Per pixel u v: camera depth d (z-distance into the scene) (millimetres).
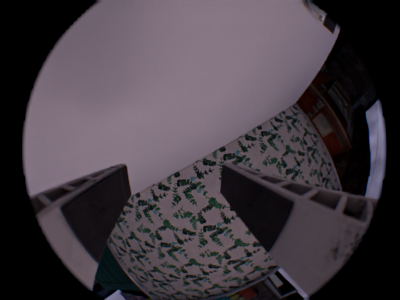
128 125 174
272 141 628
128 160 263
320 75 1798
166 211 537
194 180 586
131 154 250
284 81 310
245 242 453
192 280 366
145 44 79
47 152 56
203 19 76
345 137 1136
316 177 521
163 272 388
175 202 552
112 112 131
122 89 113
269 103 432
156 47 90
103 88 92
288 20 72
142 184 491
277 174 563
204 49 122
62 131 75
